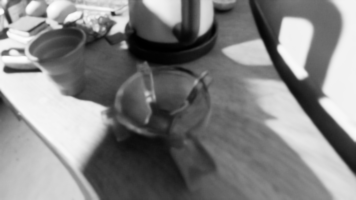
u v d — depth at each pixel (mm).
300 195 102
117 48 311
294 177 106
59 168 753
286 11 198
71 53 189
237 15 291
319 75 153
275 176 106
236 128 126
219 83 169
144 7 247
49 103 212
